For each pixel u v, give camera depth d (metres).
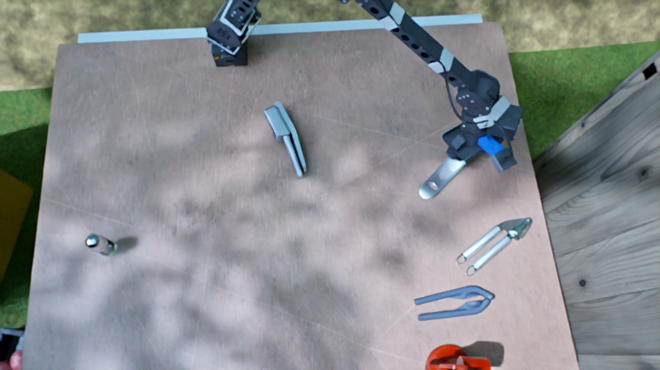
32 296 1.119
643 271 1.149
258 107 1.283
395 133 1.268
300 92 1.299
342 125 1.272
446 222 1.195
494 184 1.229
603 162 1.259
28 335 1.092
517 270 1.162
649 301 1.139
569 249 1.458
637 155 1.133
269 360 1.086
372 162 1.241
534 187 1.229
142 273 1.140
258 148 1.246
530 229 1.194
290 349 1.094
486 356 1.099
